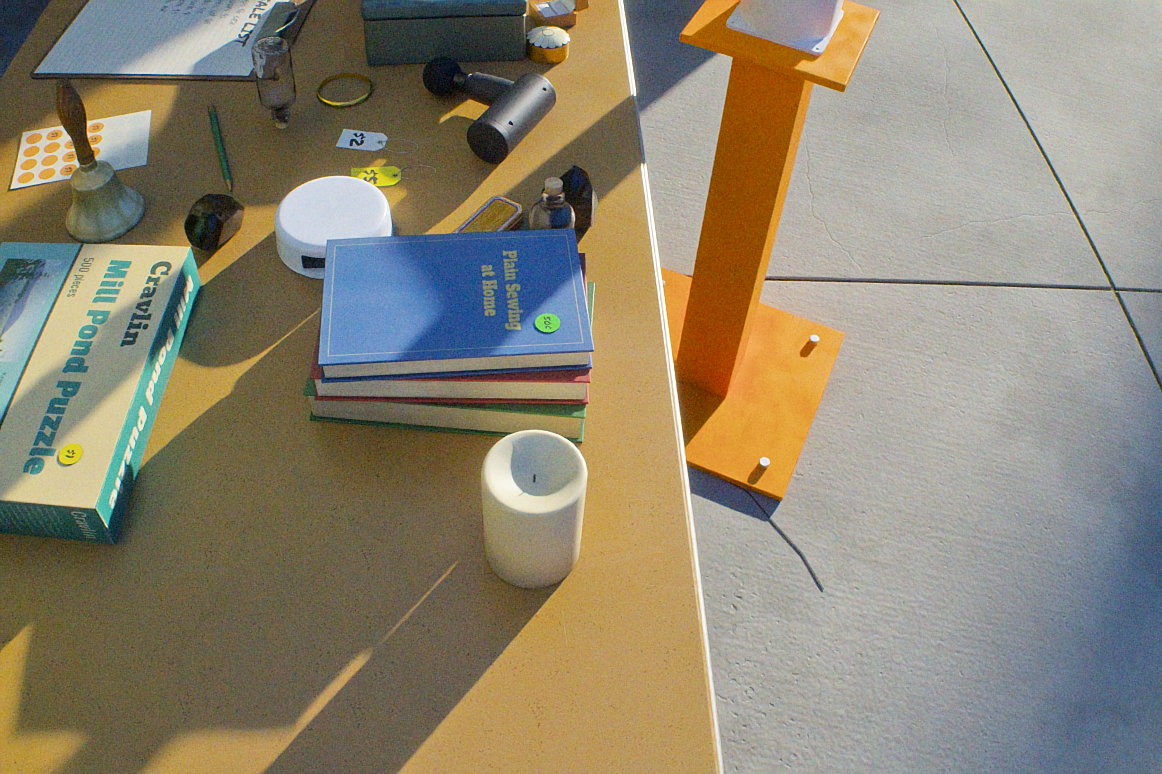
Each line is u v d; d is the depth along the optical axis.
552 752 0.654
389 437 0.806
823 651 1.517
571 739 0.661
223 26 1.164
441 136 1.052
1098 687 1.495
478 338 0.766
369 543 0.744
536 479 0.687
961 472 1.749
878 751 1.417
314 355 0.773
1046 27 2.817
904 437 1.790
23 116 1.044
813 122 2.372
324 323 0.765
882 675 1.496
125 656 0.668
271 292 0.896
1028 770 1.404
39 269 0.828
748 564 1.606
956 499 1.712
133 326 0.794
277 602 0.707
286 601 0.708
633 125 1.086
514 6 1.091
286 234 0.894
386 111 1.075
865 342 1.929
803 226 2.128
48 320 0.792
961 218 2.193
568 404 0.797
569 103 1.104
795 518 1.667
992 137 2.408
